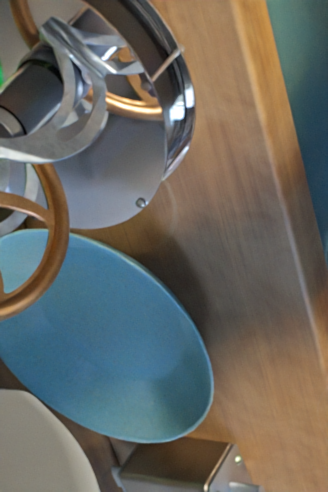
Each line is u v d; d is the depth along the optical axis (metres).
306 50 0.495
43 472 0.164
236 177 0.459
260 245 0.475
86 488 0.161
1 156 0.382
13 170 0.474
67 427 0.615
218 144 0.453
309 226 0.476
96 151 0.447
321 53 0.507
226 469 0.550
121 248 0.514
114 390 0.563
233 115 0.442
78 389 0.569
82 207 0.469
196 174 0.468
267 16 0.432
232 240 0.481
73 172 0.459
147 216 0.494
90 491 0.160
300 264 0.473
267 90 0.437
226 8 0.414
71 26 0.416
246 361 0.521
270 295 0.490
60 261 0.412
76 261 0.526
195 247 0.493
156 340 0.533
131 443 0.598
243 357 0.520
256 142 0.444
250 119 0.439
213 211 0.476
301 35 0.490
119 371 0.560
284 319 0.495
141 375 0.554
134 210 0.457
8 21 0.427
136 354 0.546
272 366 0.515
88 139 0.404
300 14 0.487
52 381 0.570
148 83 0.414
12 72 0.442
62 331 0.561
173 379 0.541
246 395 0.535
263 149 0.445
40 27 0.417
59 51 0.416
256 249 0.478
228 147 0.452
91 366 0.566
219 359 0.528
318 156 0.513
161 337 0.530
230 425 0.553
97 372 0.565
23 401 0.193
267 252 0.476
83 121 0.440
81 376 0.568
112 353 0.554
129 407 0.560
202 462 0.552
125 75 0.418
